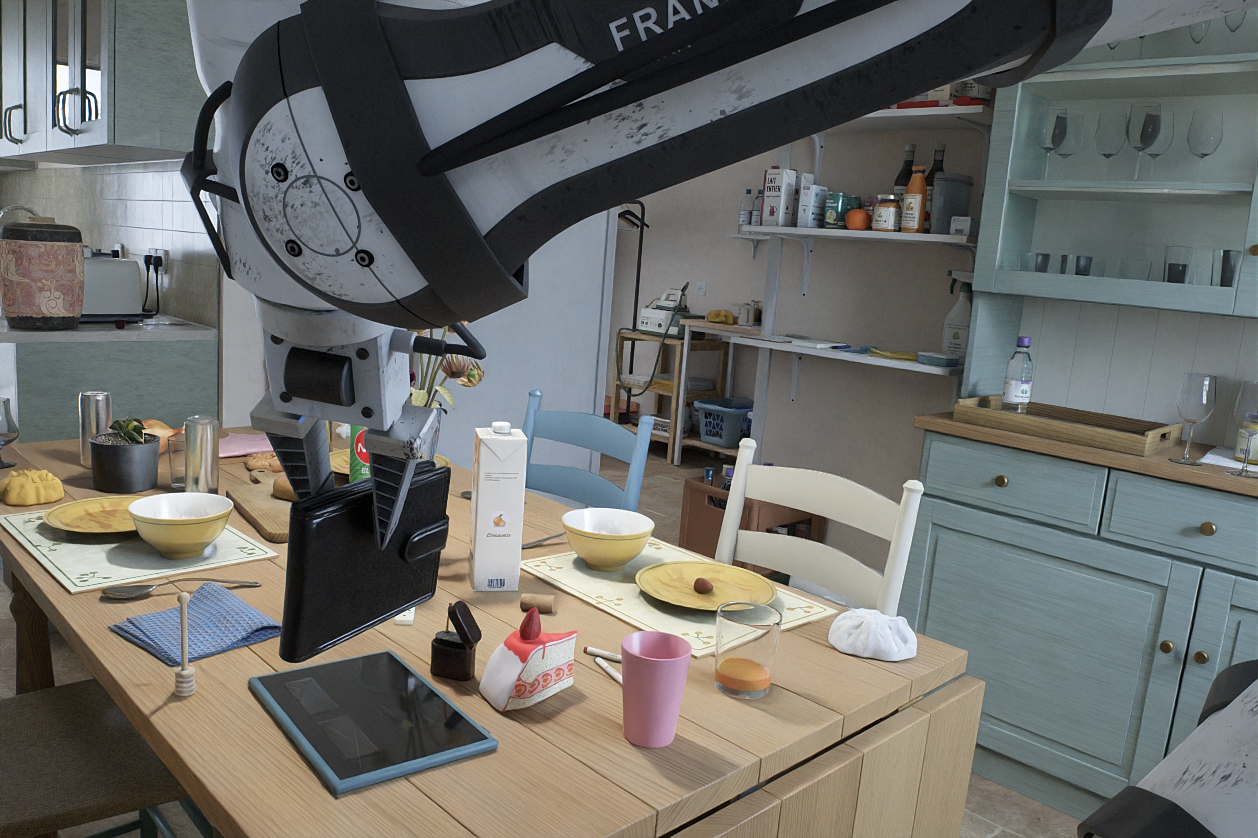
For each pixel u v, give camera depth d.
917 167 2.673
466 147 0.238
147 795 1.324
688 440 5.732
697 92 0.238
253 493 1.686
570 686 1.078
